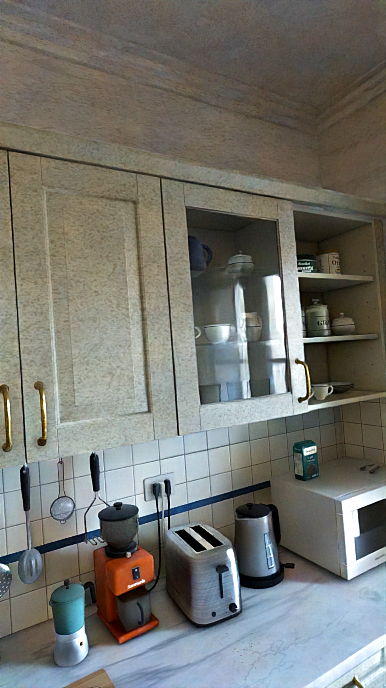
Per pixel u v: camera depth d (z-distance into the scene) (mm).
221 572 1126
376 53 1534
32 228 956
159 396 1095
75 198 1019
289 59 1533
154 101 1523
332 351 1852
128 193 1085
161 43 1410
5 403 865
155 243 1116
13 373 916
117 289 1054
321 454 1838
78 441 980
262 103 1732
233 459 1594
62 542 1250
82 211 1020
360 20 1372
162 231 1130
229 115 1700
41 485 1233
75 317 995
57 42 1323
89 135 1387
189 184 1184
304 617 1151
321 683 940
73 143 988
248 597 1263
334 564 1334
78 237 1011
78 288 1003
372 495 1373
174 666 1003
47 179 980
